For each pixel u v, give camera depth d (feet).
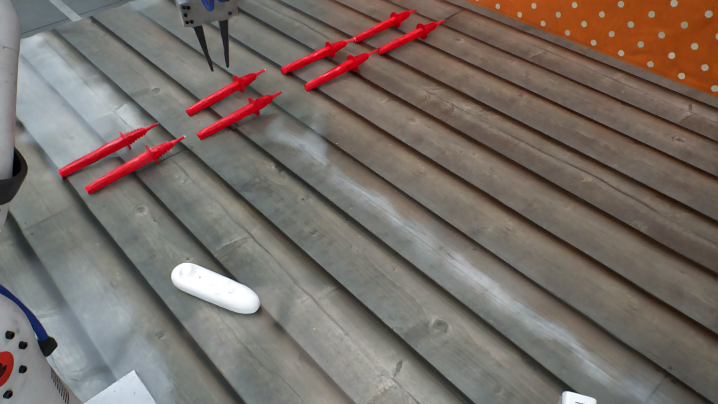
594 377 1.988
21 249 2.526
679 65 3.287
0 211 1.093
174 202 2.719
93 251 2.503
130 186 2.815
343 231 2.543
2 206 1.097
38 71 3.676
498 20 3.991
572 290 2.265
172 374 2.050
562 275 2.321
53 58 3.797
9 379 1.108
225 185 2.798
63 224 2.634
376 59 3.649
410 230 2.534
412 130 3.079
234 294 2.215
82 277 2.396
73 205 2.727
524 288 2.280
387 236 2.512
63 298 2.318
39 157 3.011
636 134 2.989
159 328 2.196
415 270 2.366
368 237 2.511
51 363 2.099
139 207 2.701
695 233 2.466
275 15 4.163
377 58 3.658
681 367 2.005
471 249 2.440
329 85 3.439
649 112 3.130
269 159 2.936
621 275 2.312
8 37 1.046
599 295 2.243
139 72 3.626
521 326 2.150
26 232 2.603
